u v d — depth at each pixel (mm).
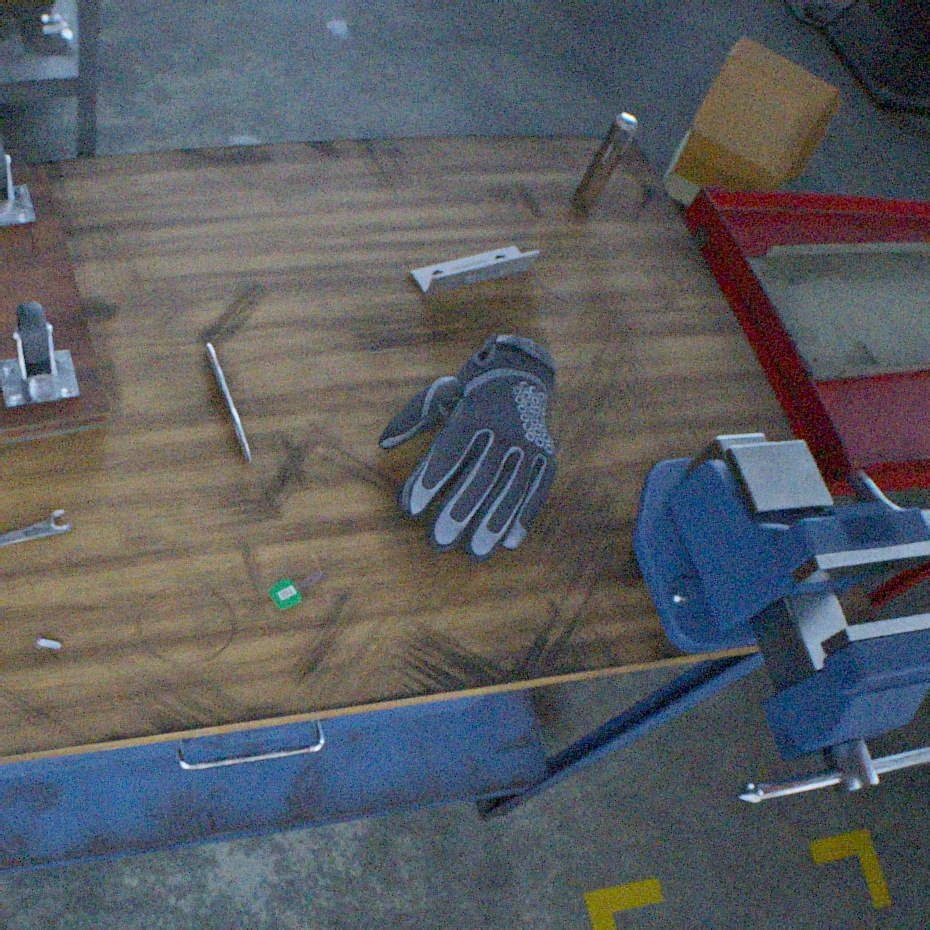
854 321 1043
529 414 842
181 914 1550
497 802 1614
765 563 713
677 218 984
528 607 810
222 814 1398
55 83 1950
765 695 1692
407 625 803
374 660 791
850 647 618
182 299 922
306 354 900
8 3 2031
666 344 917
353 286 932
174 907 1554
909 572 1370
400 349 905
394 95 2242
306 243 951
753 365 912
